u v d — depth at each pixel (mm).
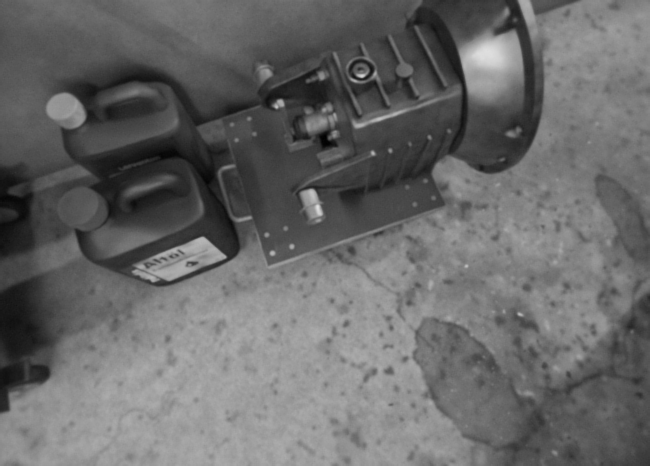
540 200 799
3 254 825
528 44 482
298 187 583
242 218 736
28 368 646
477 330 737
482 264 770
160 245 593
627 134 829
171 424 719
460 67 534
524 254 771
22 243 830
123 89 598
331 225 723
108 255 572
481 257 774
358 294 766
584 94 859
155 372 745
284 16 692
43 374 704
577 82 868
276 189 748
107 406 733
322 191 620
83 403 736
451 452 684
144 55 671
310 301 767
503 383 710
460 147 614
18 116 701
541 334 729
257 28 696
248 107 886
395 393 714
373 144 560
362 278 774
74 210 532
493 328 737
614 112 844
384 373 725
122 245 571
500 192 808
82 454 713
